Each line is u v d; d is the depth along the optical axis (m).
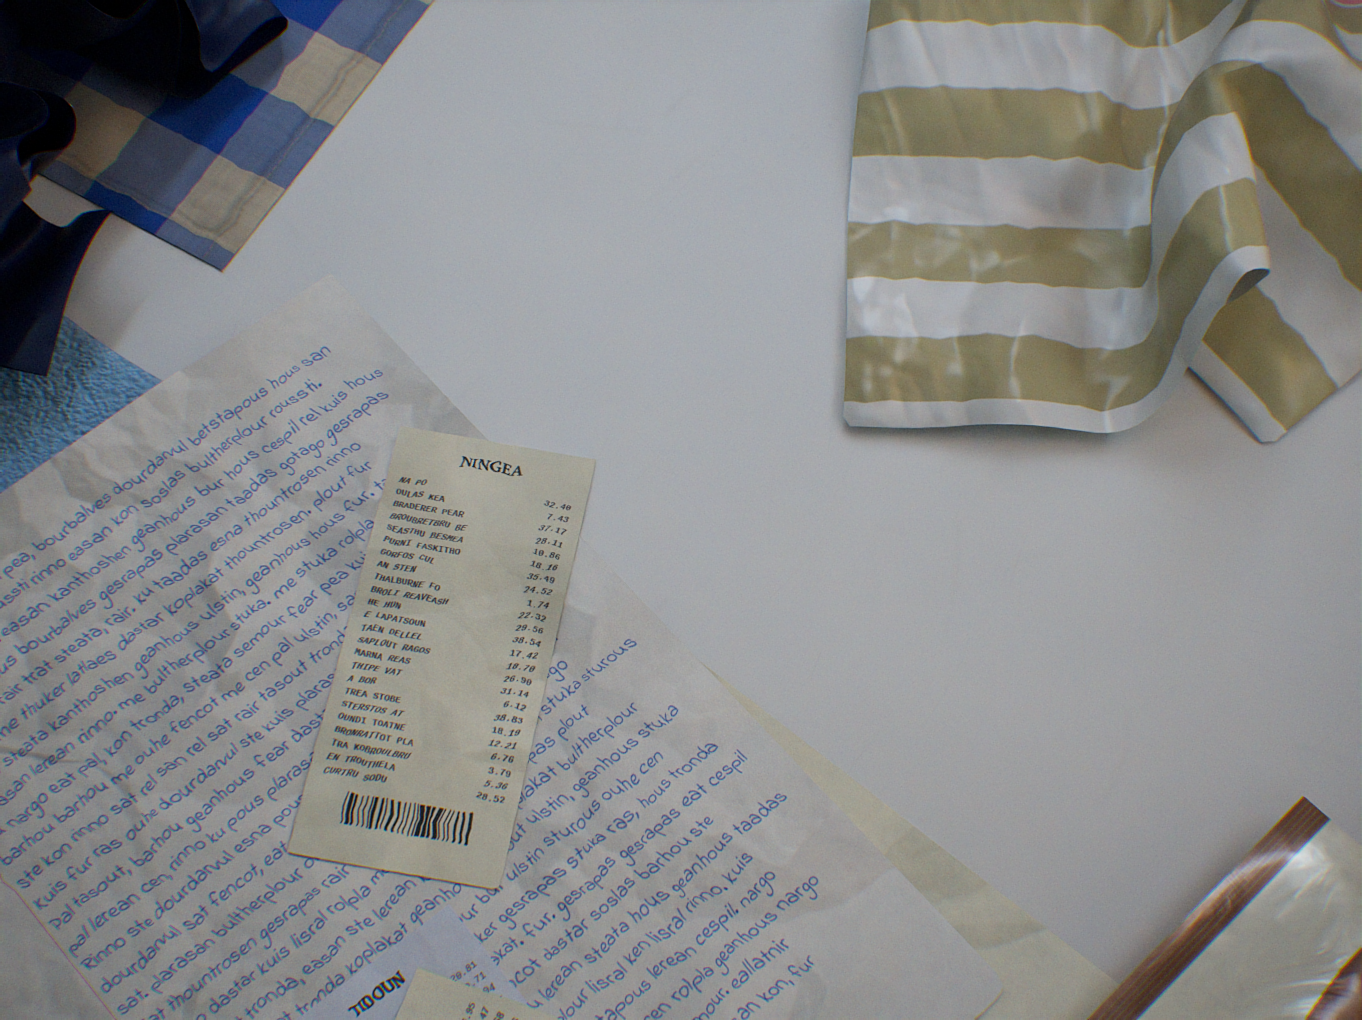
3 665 0.696
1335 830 0.657
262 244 0.760
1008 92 0.758
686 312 0.748
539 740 0.687
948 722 0.690
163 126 0.778
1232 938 0.641
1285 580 0.708
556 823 0.677
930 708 0.692
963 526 0.716
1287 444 0.727
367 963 0.660
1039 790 0.681
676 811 0.678
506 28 0.794
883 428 0.730
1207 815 0.677
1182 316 0.696
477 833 0.675
